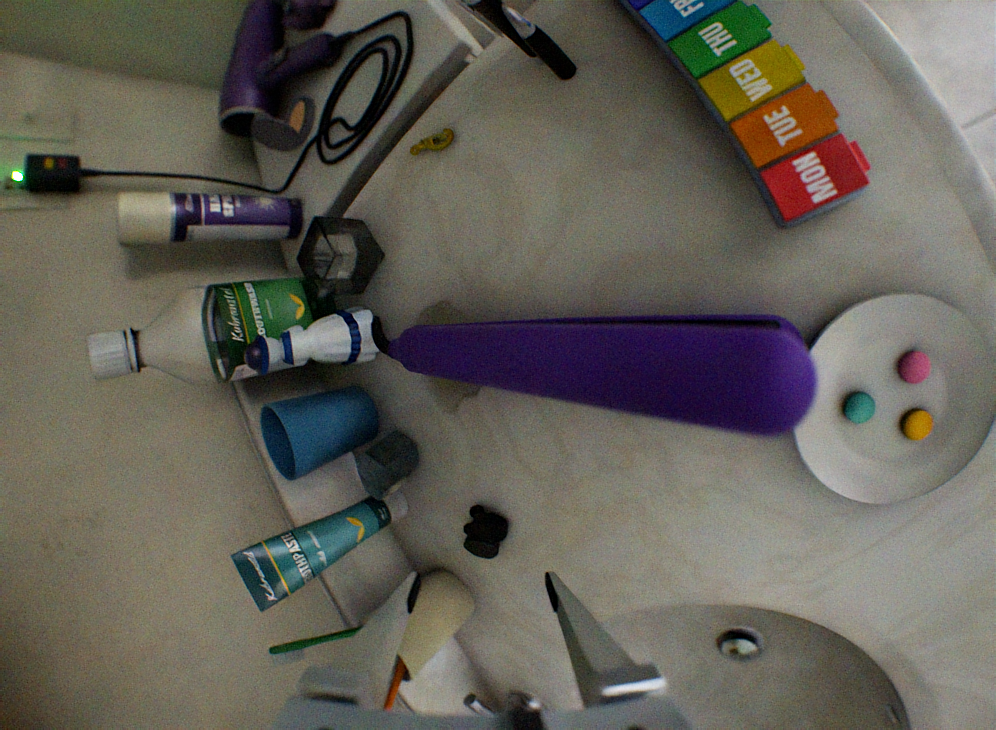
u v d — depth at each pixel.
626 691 0.090
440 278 0.261
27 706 0.107
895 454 0.119
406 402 0.313
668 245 0.170
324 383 0.393
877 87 0.090
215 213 0.296
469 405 0.272
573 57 0.166
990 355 0.082
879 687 0.169
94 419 0.224
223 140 0.419
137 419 0.256
